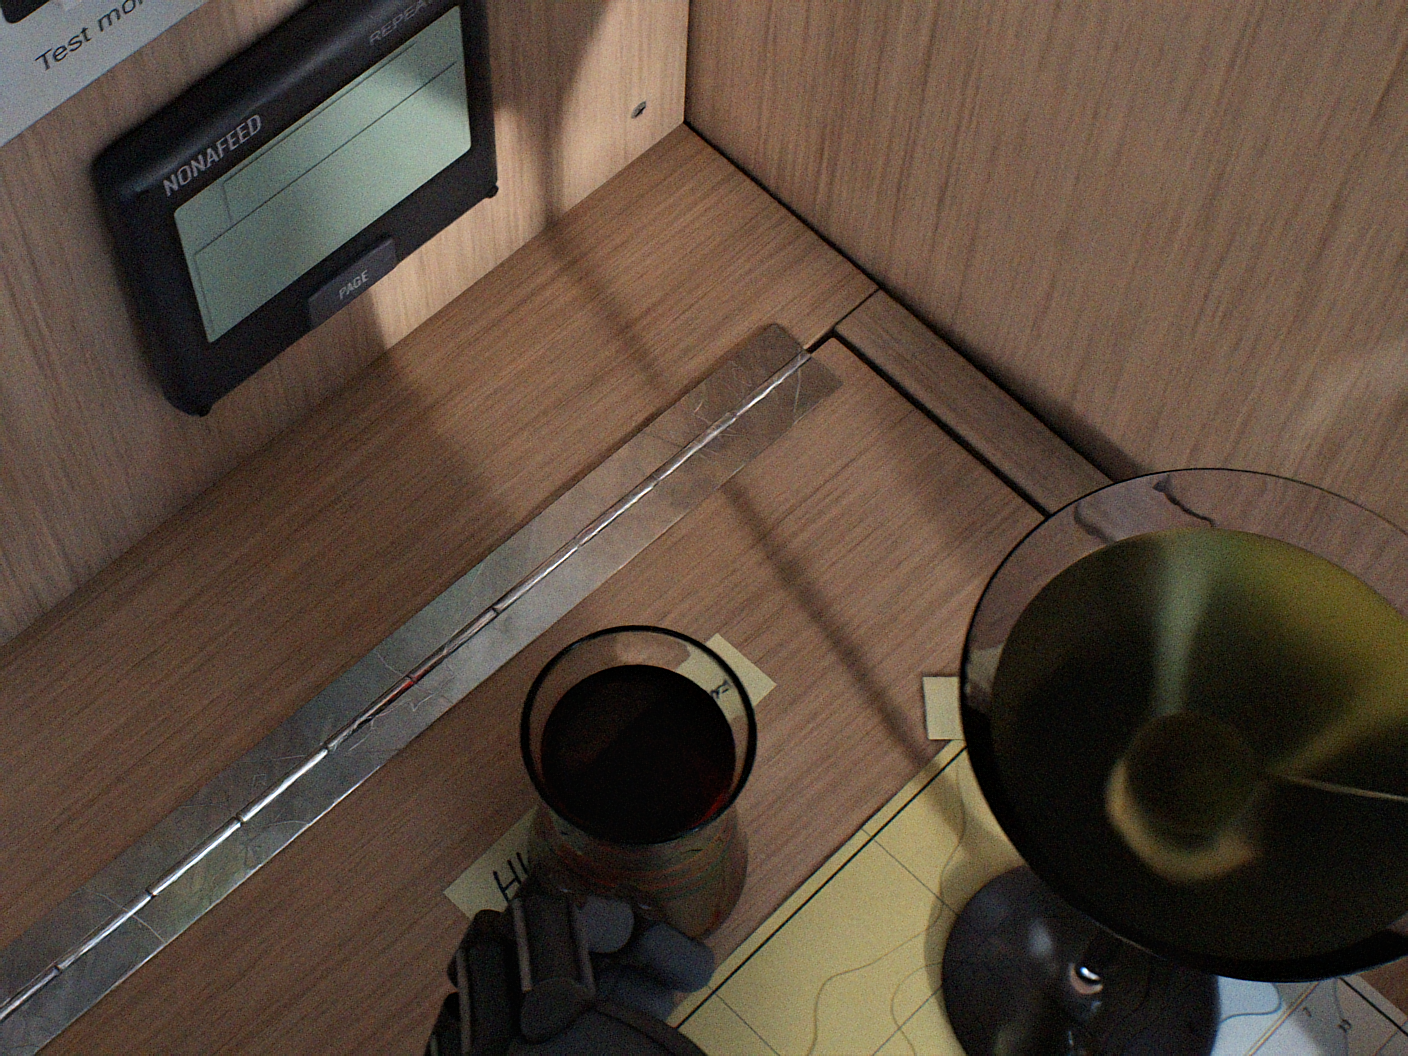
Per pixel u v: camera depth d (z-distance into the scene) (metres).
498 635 0.674
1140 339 0.631
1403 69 0.492
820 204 0.723
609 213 0.742
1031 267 0.651
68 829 0.658
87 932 0.642
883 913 0.627
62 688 0.678
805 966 0.622
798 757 0.650
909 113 0.652
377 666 0.673
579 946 0.454
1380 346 0.554
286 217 0.601
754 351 0.712
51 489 0.646
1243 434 0.620
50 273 0.579
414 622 0.678
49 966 0.638
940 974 0.618
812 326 0.716
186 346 0.612
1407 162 0.508
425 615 0.679
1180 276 0.599
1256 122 0.539
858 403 0.702
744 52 0.703
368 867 0.645
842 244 0.728
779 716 0.656
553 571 0.683
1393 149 0.509
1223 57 0.534
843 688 0.659
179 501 0.699
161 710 0.673
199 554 0.696
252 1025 0.627
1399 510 0.587
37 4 0.494
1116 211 0.604
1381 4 0.486
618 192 0.745
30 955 0.640
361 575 0.688
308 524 0.697
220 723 0.669
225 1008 0.630
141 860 0.651
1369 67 0.500
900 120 0.658
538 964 0.450
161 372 0.626
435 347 0.723
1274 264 0.566
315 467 0.707
